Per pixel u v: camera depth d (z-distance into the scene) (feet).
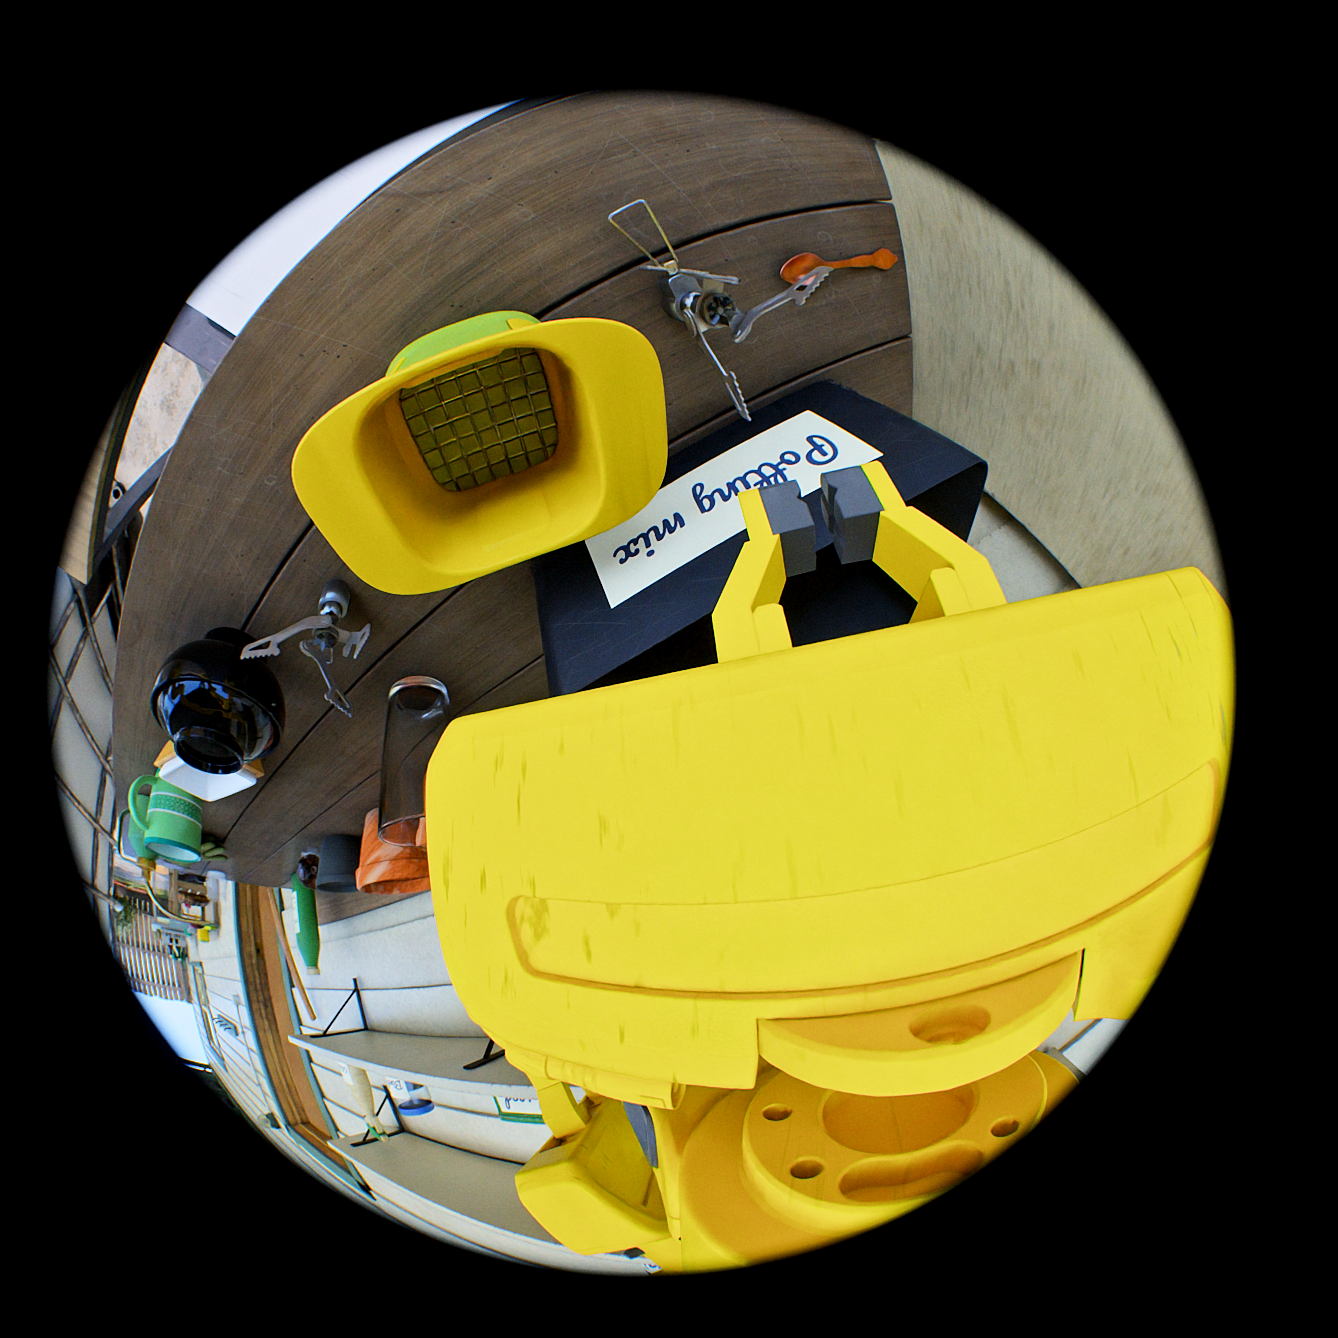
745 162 0.286
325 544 0.691
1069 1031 0.574
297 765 1.254
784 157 0.266
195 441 0.353
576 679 0.664
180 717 0.507
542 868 0.212
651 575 0.687
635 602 0.678
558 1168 0.274
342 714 1.142
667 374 0.676
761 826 0.174
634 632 0.650
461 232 0.327
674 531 0.711
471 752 0.259
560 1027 0.173
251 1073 2.663
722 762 0.191
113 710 0.570
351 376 0.456
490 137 0.175
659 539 0.719
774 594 0.283
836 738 0.172
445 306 0.431
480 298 0.443
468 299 0.437
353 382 0.467
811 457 0.643
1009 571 1.474
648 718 0.214
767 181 0.324
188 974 6.615
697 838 0.184
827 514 0.283
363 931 2.463
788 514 0.254
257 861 1.870
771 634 0.227
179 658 0.509
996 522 1.591
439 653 1.108
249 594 0.670
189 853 0.899
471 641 1.121
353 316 0.371
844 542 0.265
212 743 0.597
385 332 0.423
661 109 0.170
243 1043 3.031
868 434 0.608
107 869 1.172
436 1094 1.633
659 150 0.261
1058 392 0.685
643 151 0.261
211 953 4.690
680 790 0.195
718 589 0.611
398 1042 1.626
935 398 1.380
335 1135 1.591
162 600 0.519
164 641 0.590
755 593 0.241
